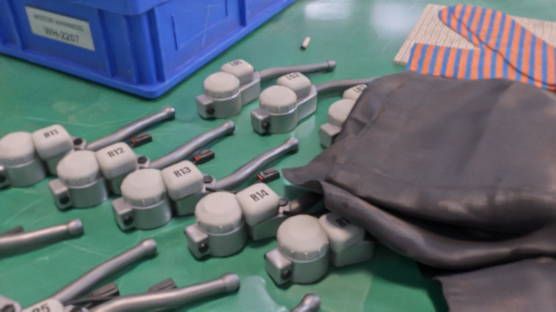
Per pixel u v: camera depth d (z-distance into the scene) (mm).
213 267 360
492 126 392
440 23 657
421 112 432
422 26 650
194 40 562
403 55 591
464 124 408
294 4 720
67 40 547
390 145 408
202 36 572
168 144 470
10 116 507
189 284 349
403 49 602
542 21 660
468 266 325
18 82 558
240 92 505
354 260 357
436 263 328
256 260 364
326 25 666
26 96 536
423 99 446
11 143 415
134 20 487
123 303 319
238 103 503
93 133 484
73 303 314
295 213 374
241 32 623
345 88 527
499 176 351
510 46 596
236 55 604
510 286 295
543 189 325
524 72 541
